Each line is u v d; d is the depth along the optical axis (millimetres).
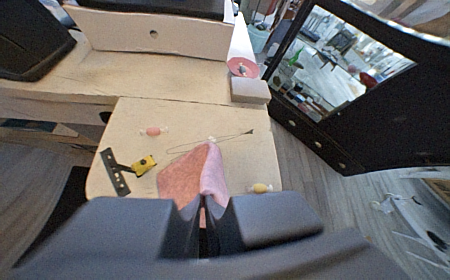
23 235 714
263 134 262
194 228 56
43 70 217
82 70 250
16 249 688
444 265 1027
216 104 276
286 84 1360
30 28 200
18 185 819
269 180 219
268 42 2573
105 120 313
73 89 223
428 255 1203
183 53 316
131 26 241
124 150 194
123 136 204
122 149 194
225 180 203
